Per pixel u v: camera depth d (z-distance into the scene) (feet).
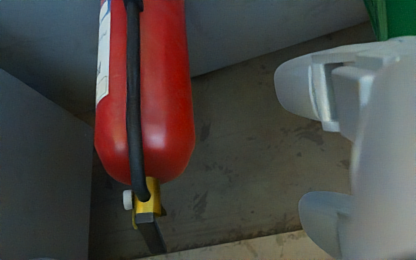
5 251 2.038
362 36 2.970
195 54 2.892
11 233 2.099
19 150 2.292
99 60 1.818
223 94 3.247
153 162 1.577
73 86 3.105
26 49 2.686
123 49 1.723
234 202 2.849
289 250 2.576
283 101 0.509
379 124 0.174
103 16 1.903
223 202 2.881
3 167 2.156
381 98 0.195
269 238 2.655
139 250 2.990
